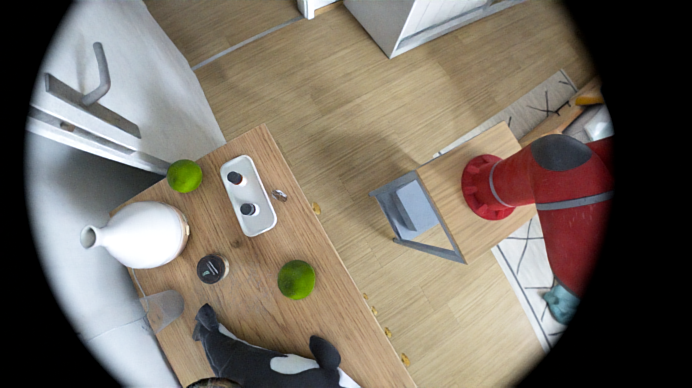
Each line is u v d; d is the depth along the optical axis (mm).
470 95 1508
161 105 690
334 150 1409
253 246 465
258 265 456
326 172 1377
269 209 478
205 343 379
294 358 385
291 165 1386
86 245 281
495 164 591
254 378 338
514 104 1494
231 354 368
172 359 406
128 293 435
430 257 1264
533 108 1489
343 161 1393
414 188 1105
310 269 410
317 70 1540
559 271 320
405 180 780
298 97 1492
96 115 353
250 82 1518
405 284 1230
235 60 1561
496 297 1202
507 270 1233
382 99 1491
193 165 452
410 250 1274
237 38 1607
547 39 1663
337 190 1353
